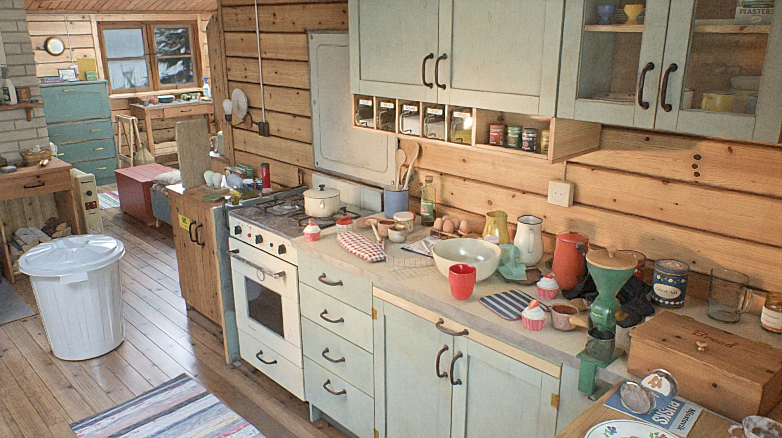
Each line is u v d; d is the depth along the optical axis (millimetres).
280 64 3211
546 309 1798
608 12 1671
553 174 2168
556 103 1771
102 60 6732
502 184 2341
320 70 2956
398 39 2166
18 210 4448
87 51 6603
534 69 1800
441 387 1995
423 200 2519
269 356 2838
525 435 1786
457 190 2514
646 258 1995
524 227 2089
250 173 3552
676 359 1377
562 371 1628
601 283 1469
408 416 2171
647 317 1701
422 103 2153
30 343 3385
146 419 2723
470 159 2427
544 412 1704
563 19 1700
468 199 2482
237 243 2808
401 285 1983
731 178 1748
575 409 1625
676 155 1845
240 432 2633
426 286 1974
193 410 2784
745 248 1763
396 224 2419
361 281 2179
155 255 4646
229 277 3045
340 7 2777
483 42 1909
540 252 2108
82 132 6372
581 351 1567
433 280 2019
